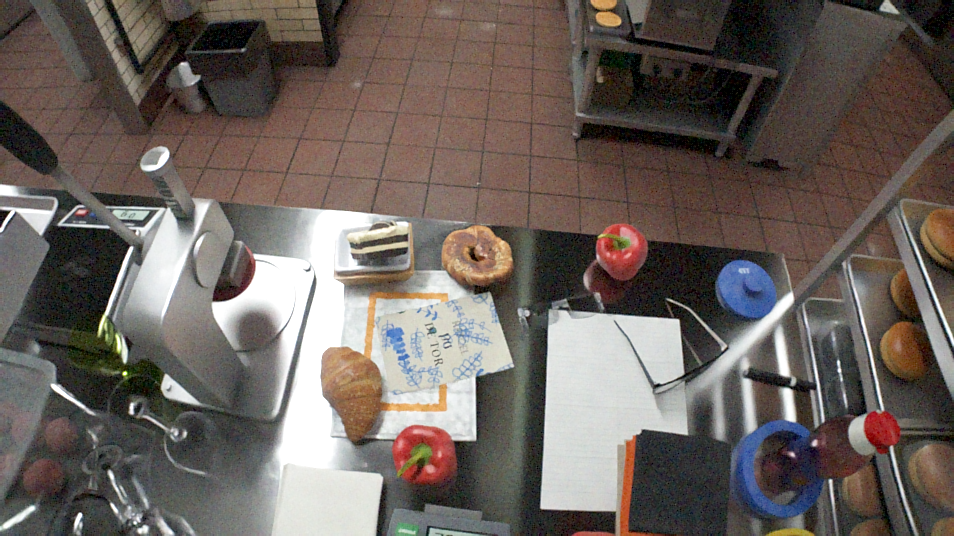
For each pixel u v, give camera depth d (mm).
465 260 808
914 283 605
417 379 732
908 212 678
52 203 883
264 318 765
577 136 2249
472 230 841
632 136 2295
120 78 1984
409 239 825
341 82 2458
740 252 871
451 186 2105
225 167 2146
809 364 867
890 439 443
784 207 2099
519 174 2148
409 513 543
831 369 881
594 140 2271
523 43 2662
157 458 647
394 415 703
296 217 891
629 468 661
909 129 2501
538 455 680
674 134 2316
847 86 1729
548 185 2119
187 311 555
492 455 680
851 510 713
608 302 813
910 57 2979
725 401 720
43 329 685
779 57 1829
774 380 727
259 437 679
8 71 2648
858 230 729
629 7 1829
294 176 2121
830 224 2056
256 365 723
